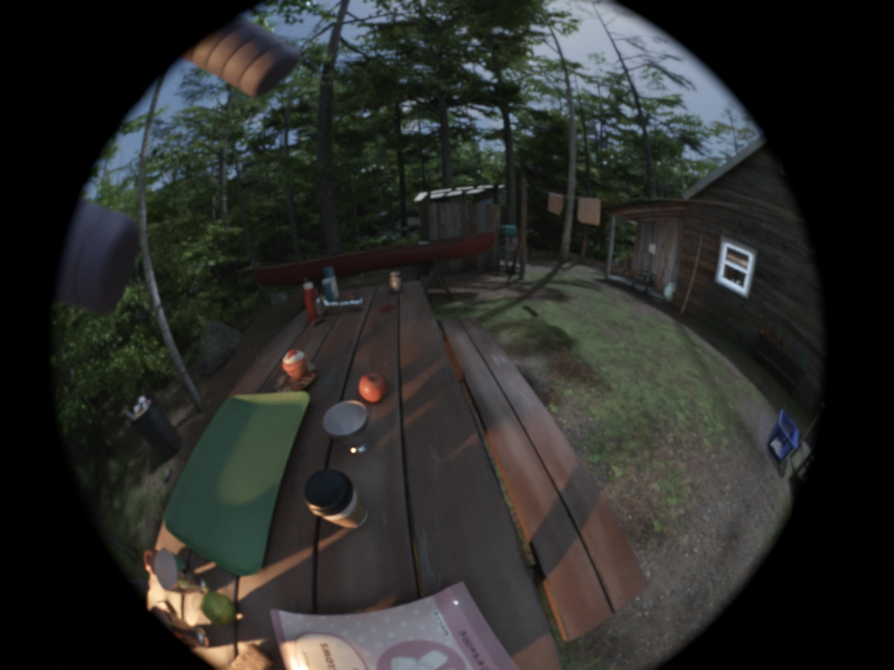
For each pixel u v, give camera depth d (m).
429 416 0.439
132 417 0.462
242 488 0.253
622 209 4.207
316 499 0.188
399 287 1.214
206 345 1.825
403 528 0.243
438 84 2.460
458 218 4.511
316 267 2.718
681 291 3.050
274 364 0.636
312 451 0.357
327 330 0.846
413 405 0.469
